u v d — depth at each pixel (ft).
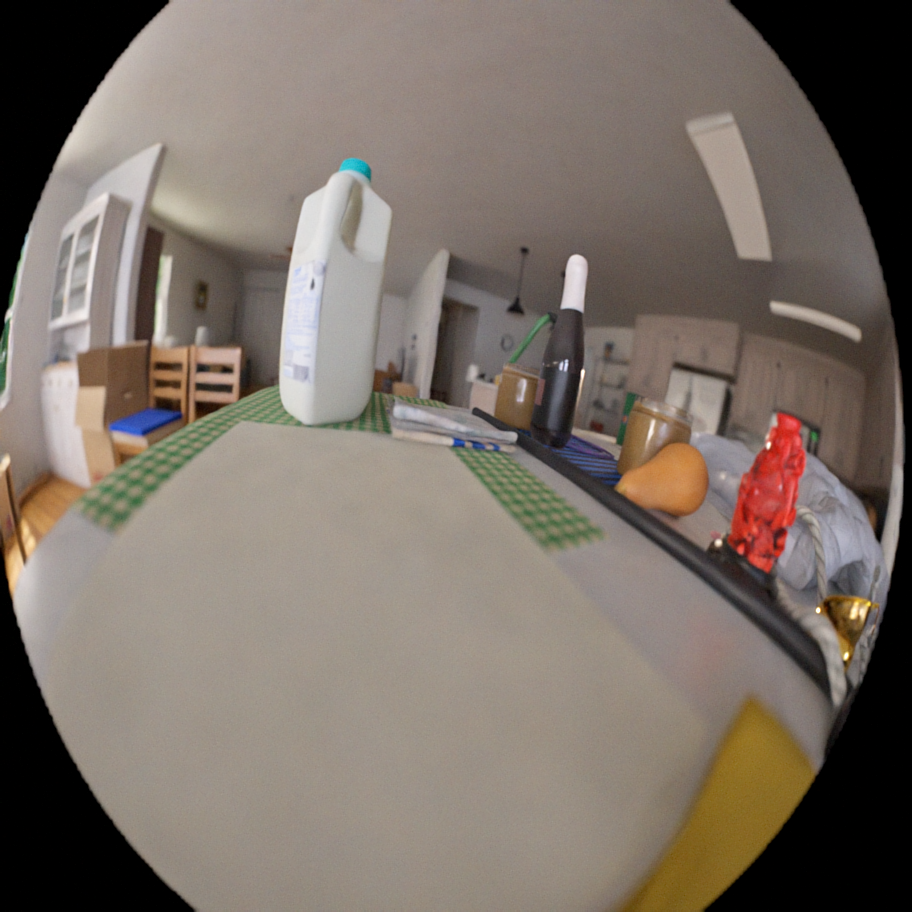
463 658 0.212
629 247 5.809
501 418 1.428
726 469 1.079
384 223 0.737
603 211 4.913
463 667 0.203
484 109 3.140
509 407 1.383
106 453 2.103
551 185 4.807
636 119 2.054
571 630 0.253
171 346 6.674
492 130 3.642
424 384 11.912
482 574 0.325
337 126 3.635
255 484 0.372
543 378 1.126
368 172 0.674
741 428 6.454
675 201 3.194
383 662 0.191
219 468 0.373
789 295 2.190
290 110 2.819
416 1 1.080
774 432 0.265
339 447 0.622
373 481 0.500
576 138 3.144
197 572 0.184
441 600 0.274
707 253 3.857
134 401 2.892
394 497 0.463
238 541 0.250
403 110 3.347
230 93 1.646
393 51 1.970
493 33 1.555
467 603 0.277
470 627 0.247
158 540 0.179
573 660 0.215
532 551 0.388
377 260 0.757
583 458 1.079
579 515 0.545
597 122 2.562
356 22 1.299
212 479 0.336
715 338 6.513
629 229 5.049
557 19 1.036
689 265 4.817
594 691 0.179
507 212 6.586
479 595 0.291
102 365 2.131
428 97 3.004
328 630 0.203
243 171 4.295
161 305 6.498
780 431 0.247
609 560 0.398
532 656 0.220
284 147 3.919
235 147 3.238
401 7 1.163
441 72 2.420
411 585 0.283
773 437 0.268
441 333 23.225
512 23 1.318
